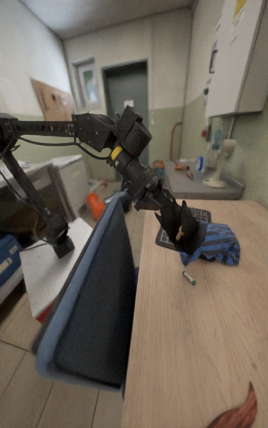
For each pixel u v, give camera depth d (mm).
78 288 196
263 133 584
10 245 991
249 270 336
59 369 144
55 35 1851
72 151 2431
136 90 2437
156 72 2034
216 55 776
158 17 1708
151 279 346
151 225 538
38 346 155
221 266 356
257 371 194
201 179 955
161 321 265
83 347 182
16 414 567
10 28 1249
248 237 434
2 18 1173
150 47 1887
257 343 220
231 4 608
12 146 433
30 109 1534
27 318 910
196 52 1545
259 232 448
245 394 177
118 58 2015
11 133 346
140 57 1967
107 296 275
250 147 671
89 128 251
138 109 2602
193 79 1682
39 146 1695
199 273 346
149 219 574
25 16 1392
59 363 144
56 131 296
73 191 1656
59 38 1935
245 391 179
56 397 606
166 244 441
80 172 1805
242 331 237
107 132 241
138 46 1902
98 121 238
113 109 2674
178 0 1523
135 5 1548
